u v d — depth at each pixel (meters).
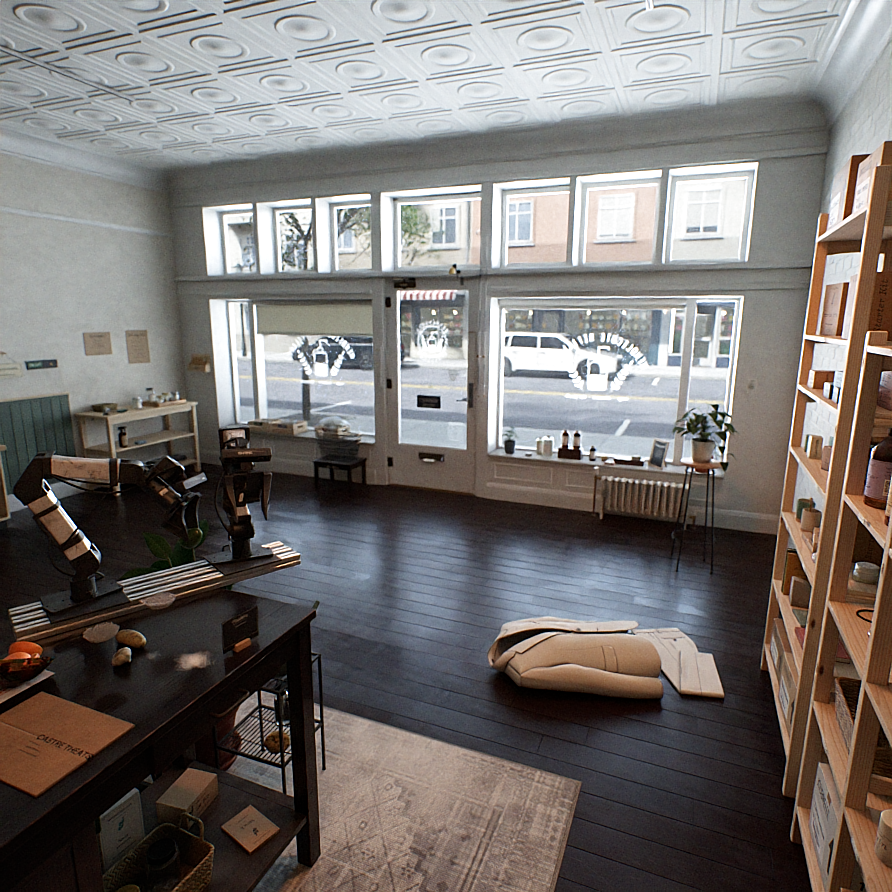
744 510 5.034
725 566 4.313
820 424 3.720
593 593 3.874
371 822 2.100
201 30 3.290
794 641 2.364
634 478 5.333
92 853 1.210
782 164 4.465
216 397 7.007
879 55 3.098
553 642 2.903
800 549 2.384
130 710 1.322
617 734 2.562
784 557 2.894
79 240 5.785
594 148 4.908
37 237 5.420
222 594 1.877
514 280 5.401
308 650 1.794
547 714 2.686
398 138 5.247
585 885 1.877
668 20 3.140
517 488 5.765
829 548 2.013
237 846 1.765
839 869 1.538
